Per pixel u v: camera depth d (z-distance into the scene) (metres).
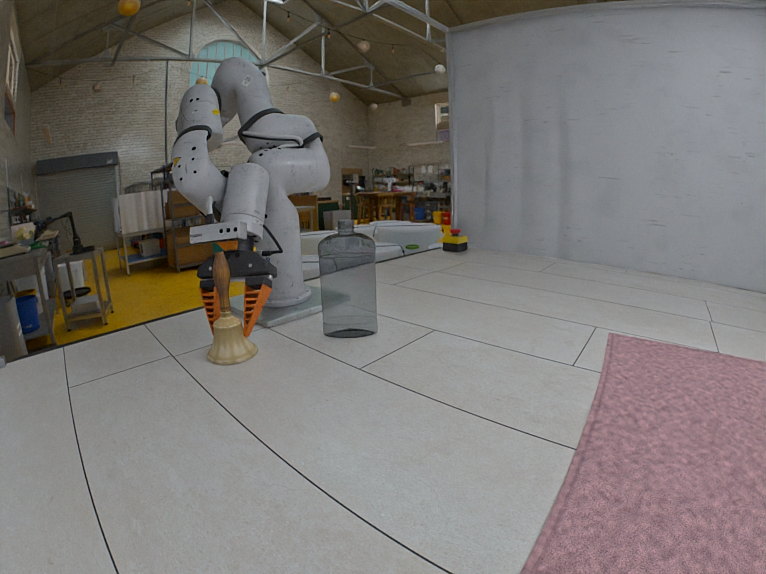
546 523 0.225
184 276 5.154
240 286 4.489
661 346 0.489
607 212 1.052
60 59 5.770
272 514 0.252
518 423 0.361
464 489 0.277
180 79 9.359
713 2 0.587
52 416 0.334
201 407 0.398
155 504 0.243
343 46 11.553
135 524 0.217
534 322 0.642
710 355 0.434
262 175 0.598
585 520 0.219
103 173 8.337
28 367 0.445
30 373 0.427
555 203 1.175
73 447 0.290
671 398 0.351
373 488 0.285
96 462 0.277
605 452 0.290
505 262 1.152
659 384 0.386
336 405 0.413
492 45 1.159
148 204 5.408
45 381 0.412
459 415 0.386
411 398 0.425
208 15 9.326
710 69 0.690
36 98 6.305
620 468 0.265
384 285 0.916
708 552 0.152
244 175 0.578
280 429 0.366
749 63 0.594
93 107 7.637
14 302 1.646
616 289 0.824
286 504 0.264
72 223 2.907
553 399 0.398
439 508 0.259
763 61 0.559
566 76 1.020
